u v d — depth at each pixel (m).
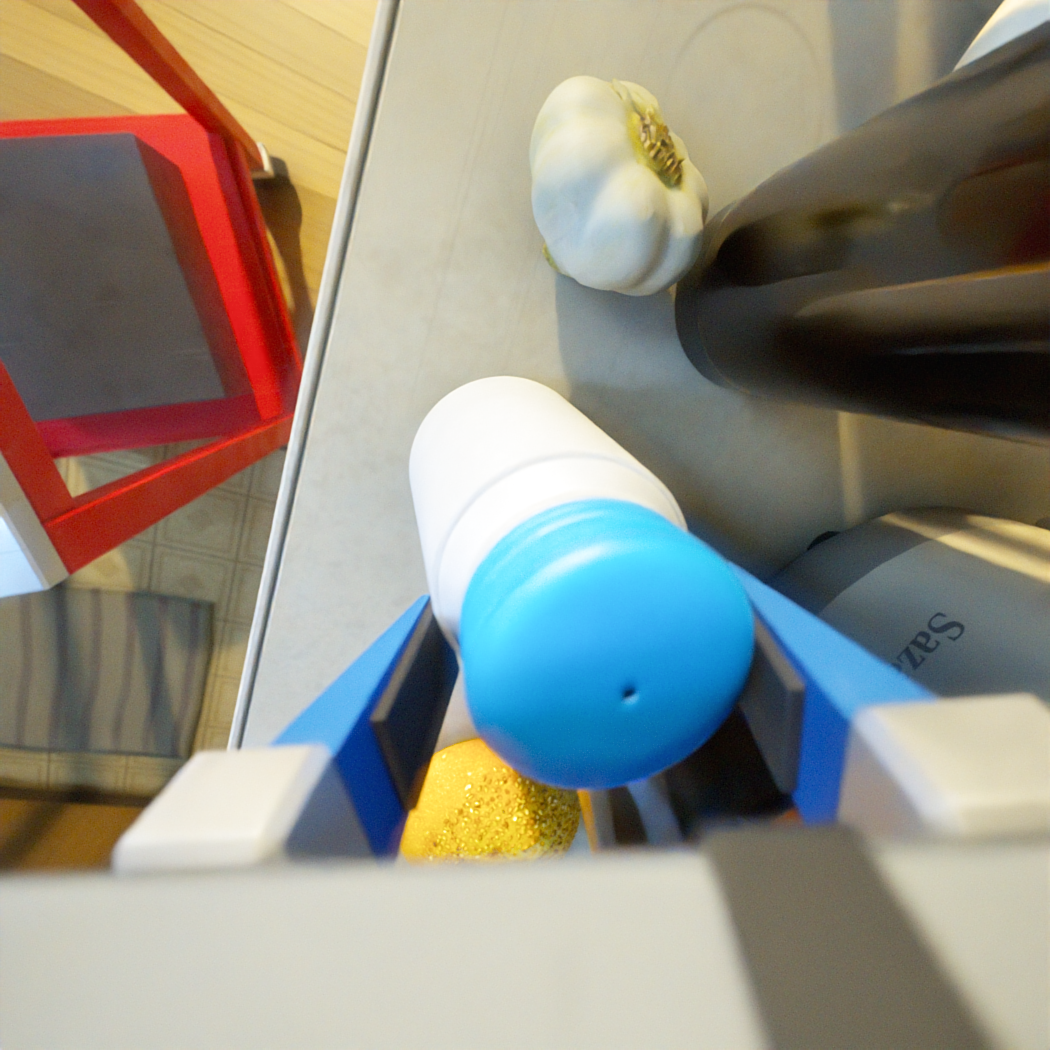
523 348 0.142
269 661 0.163
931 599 0.137
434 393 0.142
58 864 0.916
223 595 1.006
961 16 0.133
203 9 0.688
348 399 0.138
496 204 0.128
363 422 0.141
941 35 0.134
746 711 0.068
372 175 0.120
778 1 0.124
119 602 0.958
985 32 0.113
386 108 0.116
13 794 1.056
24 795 1.062
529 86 0.120
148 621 0.985
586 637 0.050
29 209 0.495
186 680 1.048
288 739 0.052
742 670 0.058
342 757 0.050
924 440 0.184
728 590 0.054
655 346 0.150
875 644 0.138
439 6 0.111
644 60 0.123
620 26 0.119
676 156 0.108
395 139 0.118
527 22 0.115
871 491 0.188
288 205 0.789
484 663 0.051
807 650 0.054
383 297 0.130
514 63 0.118
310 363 0.133
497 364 0.143
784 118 0.134
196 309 0.558
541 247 0.134
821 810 0.052
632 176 0.097
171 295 0.545
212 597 1.003
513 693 0.052
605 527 0.052
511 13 0.114
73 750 1.056
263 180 0.743
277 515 0.146
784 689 0.053
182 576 0.975
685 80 0.126
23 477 0.221
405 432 0.144
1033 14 0.102
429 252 0.129
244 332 0.657
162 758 1.119
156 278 0.537
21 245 0.504
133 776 1.121
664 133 0.105
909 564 0.150
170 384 0.577
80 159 0.489
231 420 0.694
